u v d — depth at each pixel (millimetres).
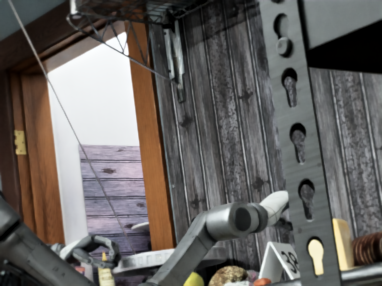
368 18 669
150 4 3357
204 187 3131
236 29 3035
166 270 2191
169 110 3264
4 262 2055
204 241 2265
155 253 2790
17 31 3947
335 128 2735
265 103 2937
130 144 4347
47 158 4044
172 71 3247
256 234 2953
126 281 4177
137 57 3374
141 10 3362
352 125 2689
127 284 4177
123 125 4346
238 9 3031
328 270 688
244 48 3007
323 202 692
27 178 3968
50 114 4098
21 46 3922
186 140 3199
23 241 2070
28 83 4054
